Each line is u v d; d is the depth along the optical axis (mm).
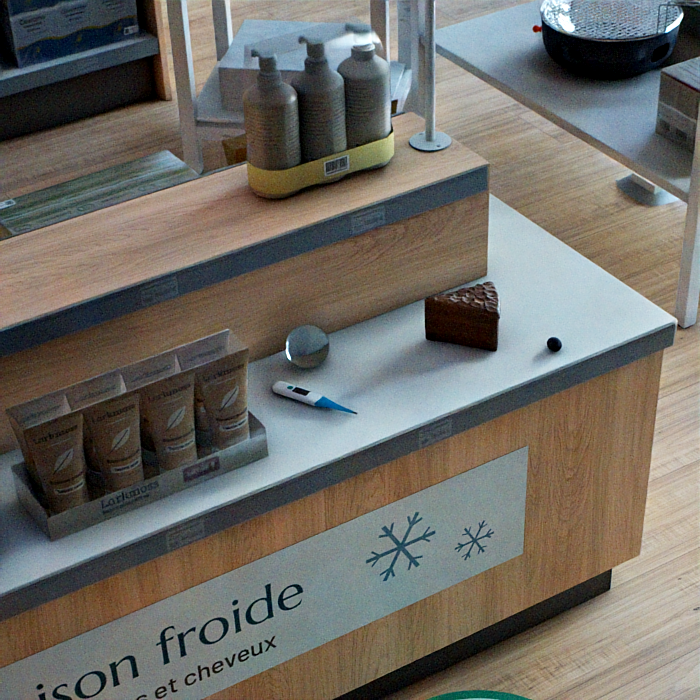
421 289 2318
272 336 2217
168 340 2125
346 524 2158
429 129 2281
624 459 2410
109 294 2026
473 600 2407
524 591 2464
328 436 2096
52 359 2043
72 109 3931
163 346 2126
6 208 2307
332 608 2241
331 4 4426
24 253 2105
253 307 2170
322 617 2241
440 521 2260
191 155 3655
